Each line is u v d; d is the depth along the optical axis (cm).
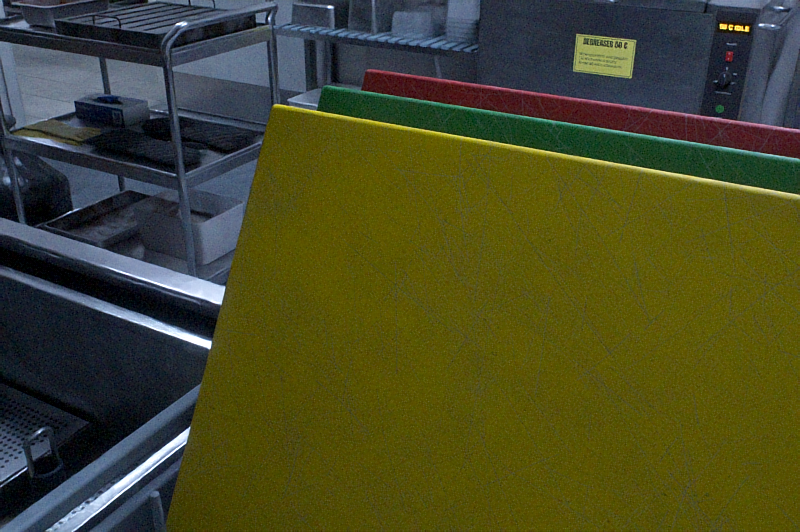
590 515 40.7
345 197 48.8
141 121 272.7
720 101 271.2
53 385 106.0
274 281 50.3
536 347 42.8
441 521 44.0
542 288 43.0
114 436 103.3
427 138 46.8
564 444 41.6
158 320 83.0
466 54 325.0
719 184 39.8
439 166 46.3
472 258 44.9
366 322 47.3
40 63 568.7
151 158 235.0
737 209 39.2
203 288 90.1
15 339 106.3
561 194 43.1
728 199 39.5
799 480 36.9
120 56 217.0
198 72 449.2
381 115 53.9
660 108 281.7
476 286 44.6
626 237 41.4
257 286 50.8
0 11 365.9
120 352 95.5
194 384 90.6
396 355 46.2
